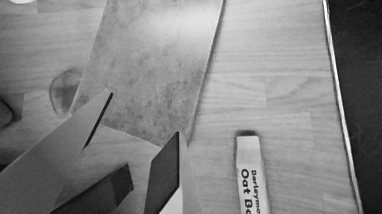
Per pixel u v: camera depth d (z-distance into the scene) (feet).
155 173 0.400
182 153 0.403
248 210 0.841
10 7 1.248
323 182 0.847
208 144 0.960
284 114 0.888
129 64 1.025
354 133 0.810
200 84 0.936
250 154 0.868
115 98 1.030
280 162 0.885
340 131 0.838
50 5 1.199
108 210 0.943
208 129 0.963
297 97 0.878
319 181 0.850
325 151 0.848
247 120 0.924
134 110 1.004
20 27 1.228
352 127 0.811
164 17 0.997
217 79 0.966
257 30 0.932
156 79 0.988
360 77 0.810
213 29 0.936
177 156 0.392
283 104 0.890
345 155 0.832
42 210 0.216
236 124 0.934
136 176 1.030
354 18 0.823
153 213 0.344
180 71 0.962
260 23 0.930
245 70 0.936
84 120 0.308
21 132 1.182
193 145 0.976
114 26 1.056
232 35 0.959
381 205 0.788
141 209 1.015
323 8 0.869
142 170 1.026
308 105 0.867
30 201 0.216
